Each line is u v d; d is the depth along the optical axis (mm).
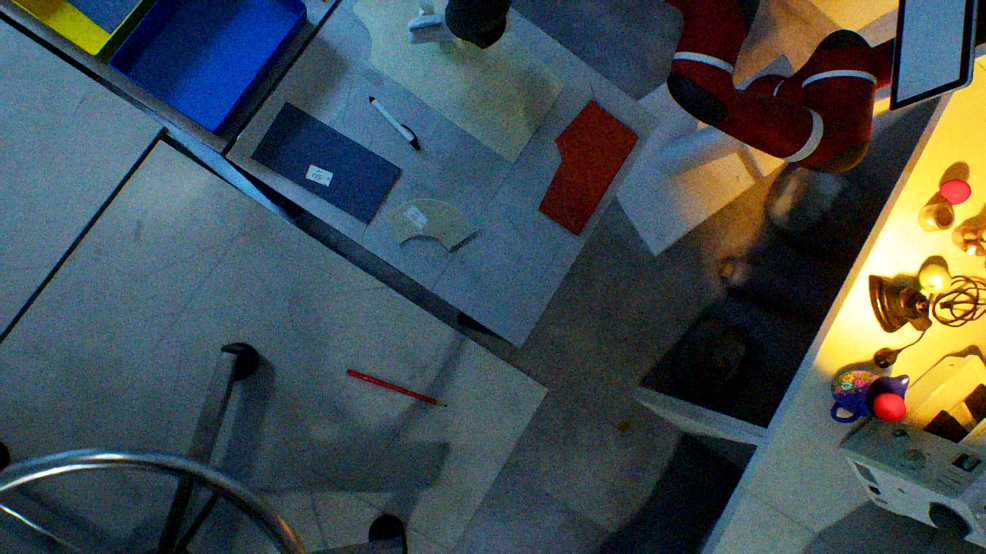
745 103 1036
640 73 2134
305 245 903
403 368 924
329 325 904
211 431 767
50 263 830
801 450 1357
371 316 918
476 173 1231
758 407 2165
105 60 1072
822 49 1223
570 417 2013
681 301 2122
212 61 1130
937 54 1081
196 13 1129
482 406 947
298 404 889
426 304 1930
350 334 910
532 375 1993
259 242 889
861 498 1384
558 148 1271
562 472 1997
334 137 1169
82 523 821
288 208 1667
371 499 904
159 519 842
